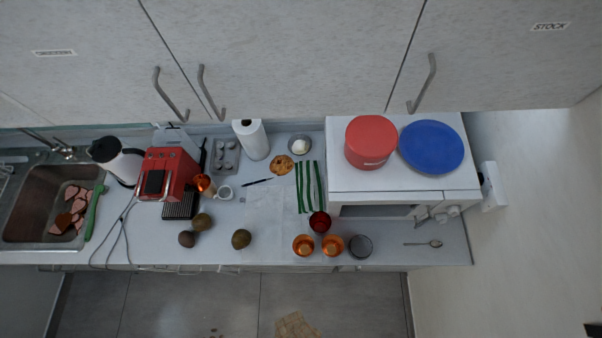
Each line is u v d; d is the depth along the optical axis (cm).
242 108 61.2
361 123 83.6
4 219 119.9
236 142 127.2
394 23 41.5
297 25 41.9
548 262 68.0
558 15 40.0
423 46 45.3
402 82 53.1
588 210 57.7
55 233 133.0
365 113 62.5
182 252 108.9
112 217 116.9
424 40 44.2
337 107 60.5
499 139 85.1
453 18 40.6
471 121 100.2
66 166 131.3
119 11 40.1
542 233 69.6
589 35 43.1
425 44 44.9
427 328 144.8
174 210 110.7
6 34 43.9
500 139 84.7
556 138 65.0
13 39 44.8
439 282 129.3
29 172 129.3
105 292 191.6
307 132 126.6
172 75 52.0
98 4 39.1
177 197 97.9
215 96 57.5
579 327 60.2
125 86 54.9
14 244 115.0
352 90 55.4
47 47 46.2
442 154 87.7
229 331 176.6
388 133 81.6
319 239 107.0
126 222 115.6
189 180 107.4
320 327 173.8
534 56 47.0
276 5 39.0
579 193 59.6
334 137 93.7
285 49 46.1
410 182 85.4
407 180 85.8
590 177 57.1
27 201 128.0
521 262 77.0
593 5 38.6
